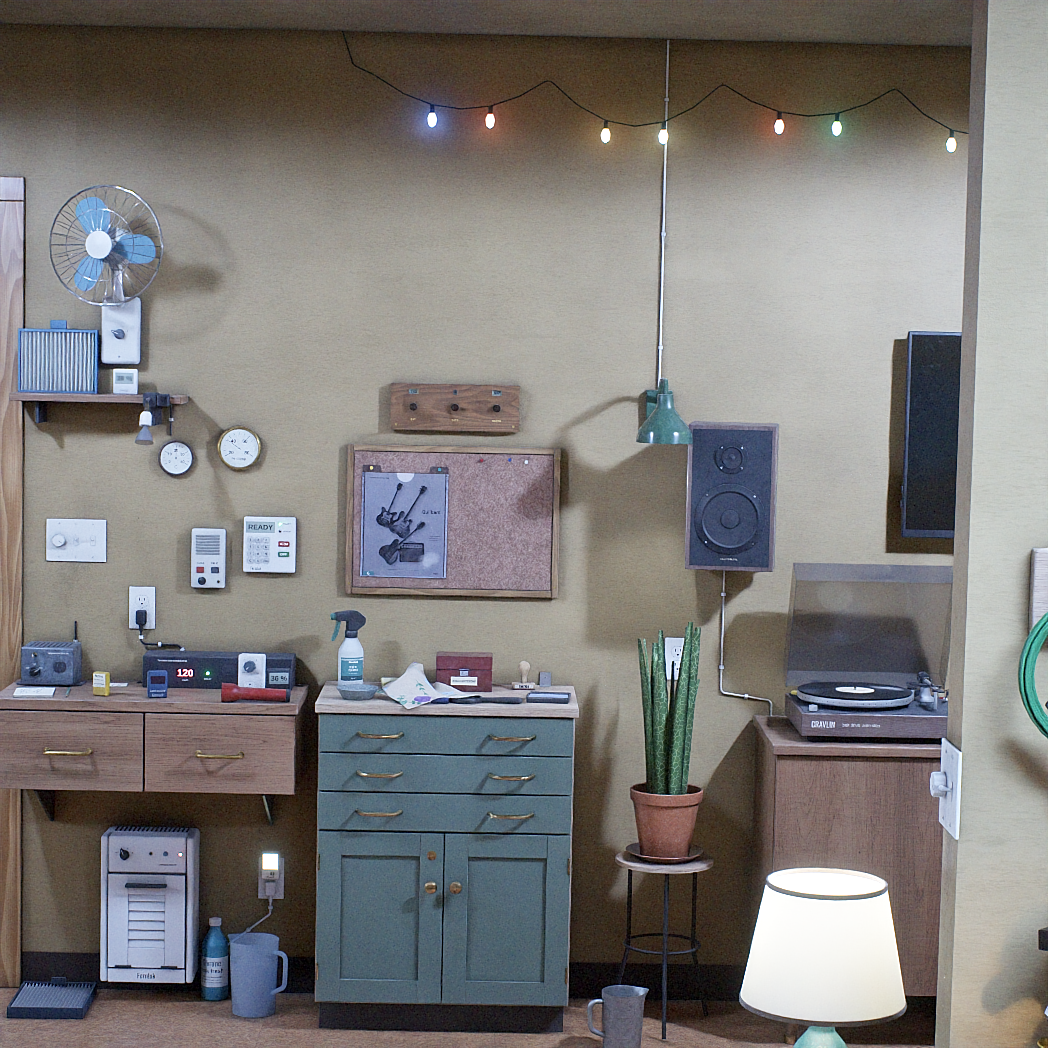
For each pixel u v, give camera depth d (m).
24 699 6.126
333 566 6.469
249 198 6.385
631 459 6.457
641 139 6.386
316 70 6.360
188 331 6.412
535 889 6.160
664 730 6.214
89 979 6.550
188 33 6.347
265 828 6.526
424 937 6.158
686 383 6.442
